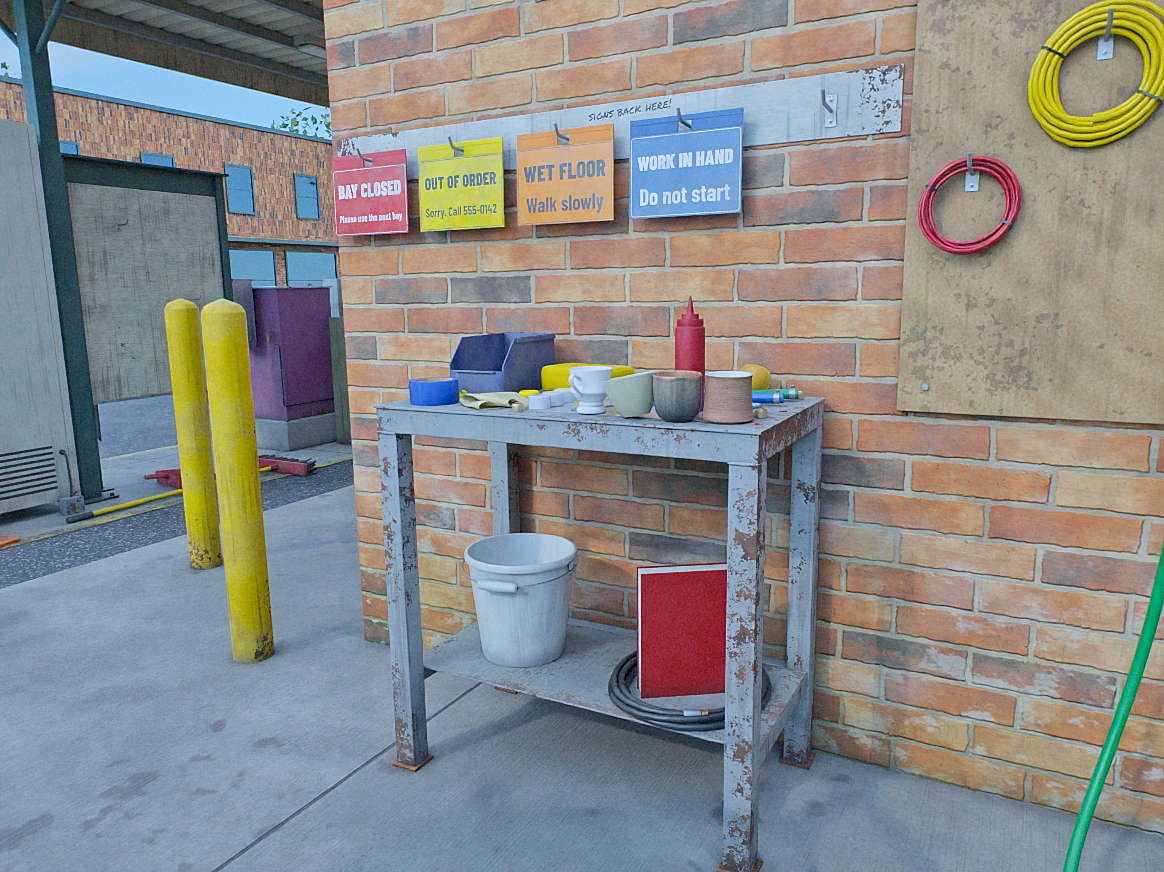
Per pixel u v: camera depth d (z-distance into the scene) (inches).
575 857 60.56
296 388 219.63
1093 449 59.72
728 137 66.93
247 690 86.93
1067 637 62.50
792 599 69.53
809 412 63.50
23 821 65.82
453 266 83.95
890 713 69.89
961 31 58.85
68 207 166.65
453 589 90.87
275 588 116.87
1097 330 57.83
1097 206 56.68
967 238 60.77
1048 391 59.87
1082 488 60.44
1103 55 55.12
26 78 153.51
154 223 183.70
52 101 155.86
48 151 155.87
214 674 90.73
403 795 68.37
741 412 54.82
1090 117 55.25
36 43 152.73
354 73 86.01
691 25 68.60
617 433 57.14
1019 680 64.61
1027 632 63.78
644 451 56.37
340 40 86.19
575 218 74.53
